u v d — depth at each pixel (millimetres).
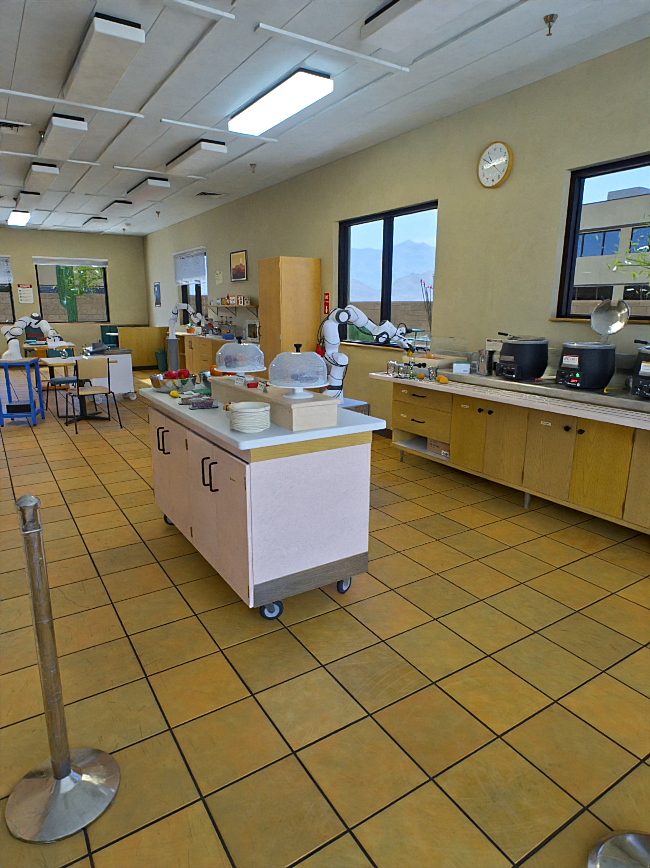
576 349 3335
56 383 6888
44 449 5308
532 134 3951
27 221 10611
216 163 6177
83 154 5828
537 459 3591
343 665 2149
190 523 2872
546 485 3557
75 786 1550
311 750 1739
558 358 3905
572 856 1408
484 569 2934
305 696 1979
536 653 2228
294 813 1524
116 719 1866
